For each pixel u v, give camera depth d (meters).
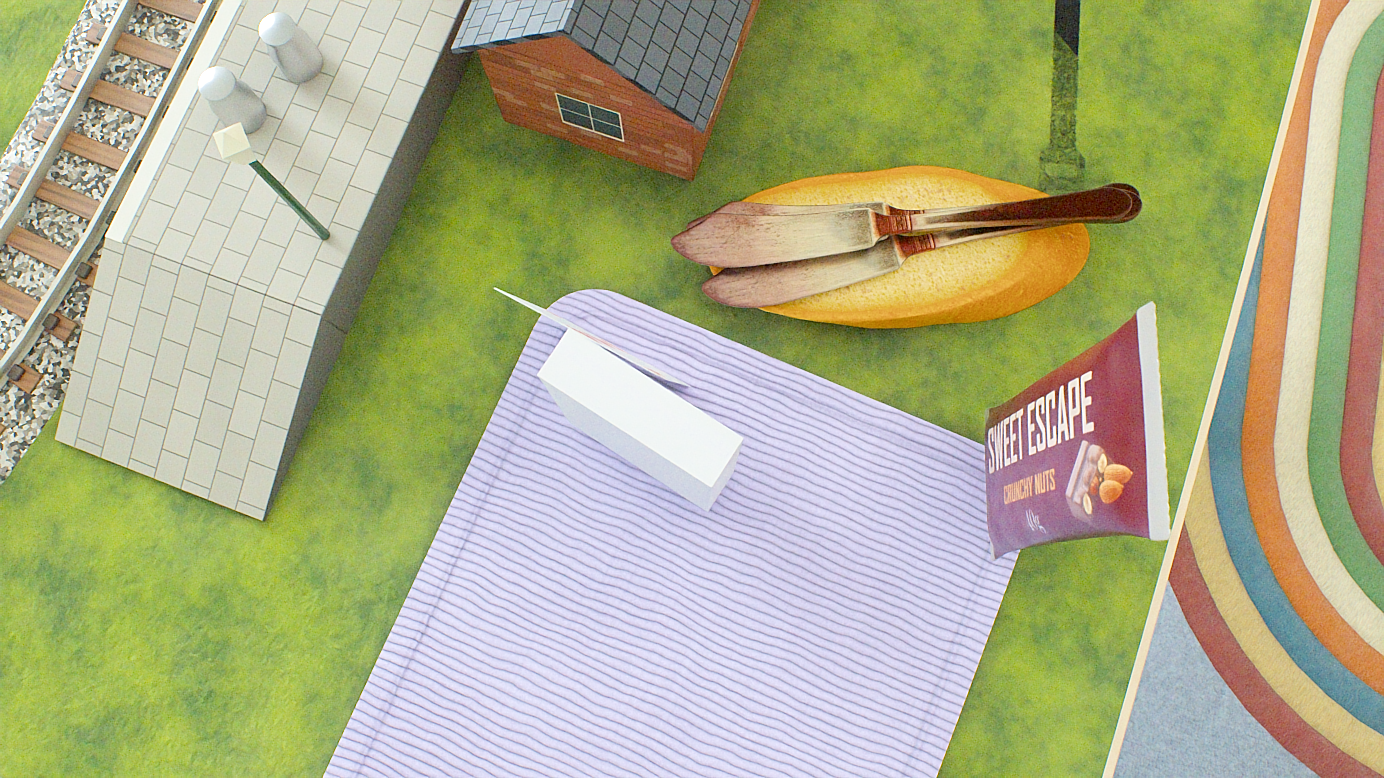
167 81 0.453
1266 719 1.218
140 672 0.415
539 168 0.456
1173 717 1.225
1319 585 1.252
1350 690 1.224
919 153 0.457
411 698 0.409
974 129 0.459
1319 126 1.365
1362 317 1.313
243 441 0.421
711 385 0.433
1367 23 1.397
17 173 0.452
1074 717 0.410
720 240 0.418
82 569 0.423
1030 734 0.409
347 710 0.412
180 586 0.421
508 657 0.412
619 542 0.420
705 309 0.443
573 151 0.458
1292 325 1.314
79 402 0.427
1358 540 1.259
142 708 0.412
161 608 0.420
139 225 0.419
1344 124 1.368
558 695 0.409
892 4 0.471
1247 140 0.458
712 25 0.387
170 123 0.427
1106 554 0.423
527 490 0.425
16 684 0.414
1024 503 0.347
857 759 0.404
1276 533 1.260
